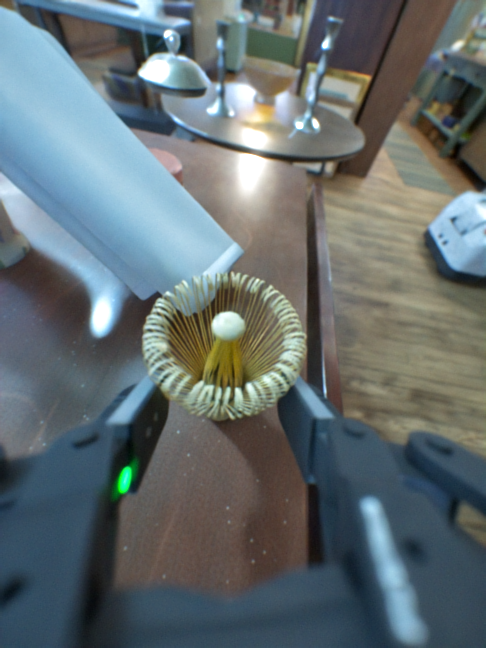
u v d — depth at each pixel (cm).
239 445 15.5
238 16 393.3
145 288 16.8
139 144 17.0
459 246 140.2
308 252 37.5
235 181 36.6
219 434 15.7
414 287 144.1
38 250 22.6
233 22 371.0
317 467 6.3
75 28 331.4
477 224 133.7
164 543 12.3
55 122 12.9
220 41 54.2
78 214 12.4
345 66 172.8
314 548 16.7
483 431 96.1
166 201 16.8
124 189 14.0
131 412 6.2
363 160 219.5
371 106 188.6
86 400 15.7
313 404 7.1
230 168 38.9
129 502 13.0
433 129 353.8
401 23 154.0
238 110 68.7
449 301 141.2
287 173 41.1
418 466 5.2
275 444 15.8
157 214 15.2
